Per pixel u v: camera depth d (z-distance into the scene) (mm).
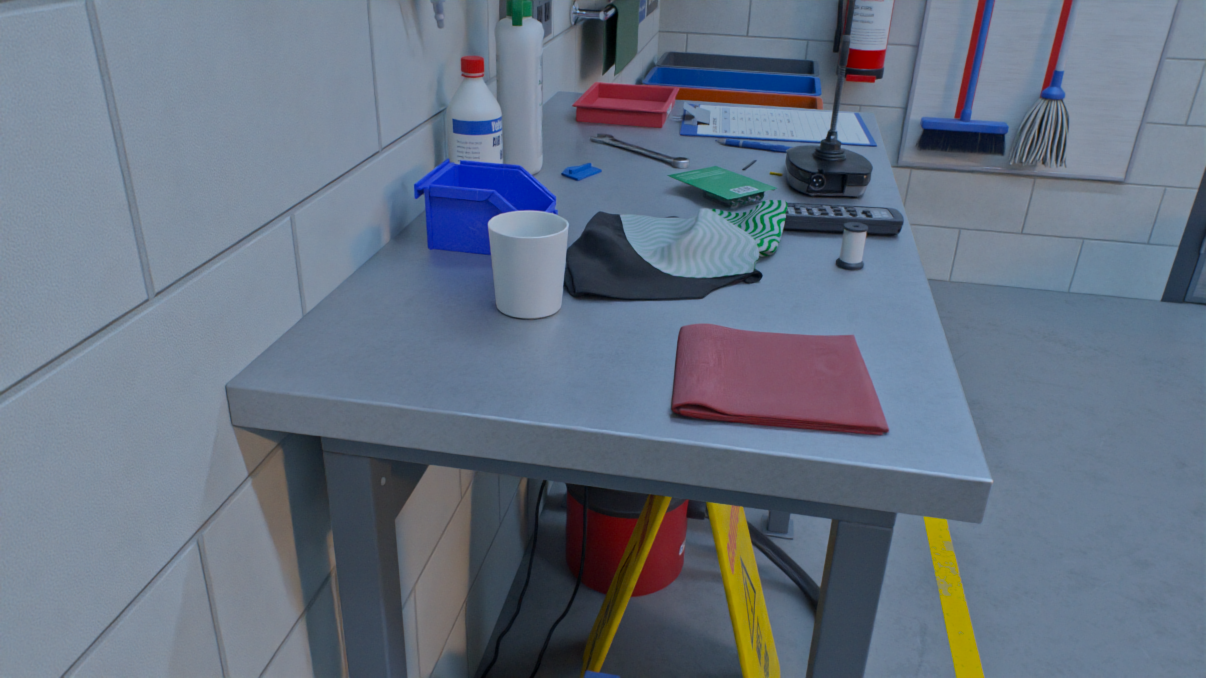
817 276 1013
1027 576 1977
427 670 1397
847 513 769
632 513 1773
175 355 695
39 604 588
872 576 792
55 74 553
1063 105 3027
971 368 2813
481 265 1009
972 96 3057
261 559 858
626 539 1807
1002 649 1787
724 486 719
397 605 951
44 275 561
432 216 1029
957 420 750
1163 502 2234
